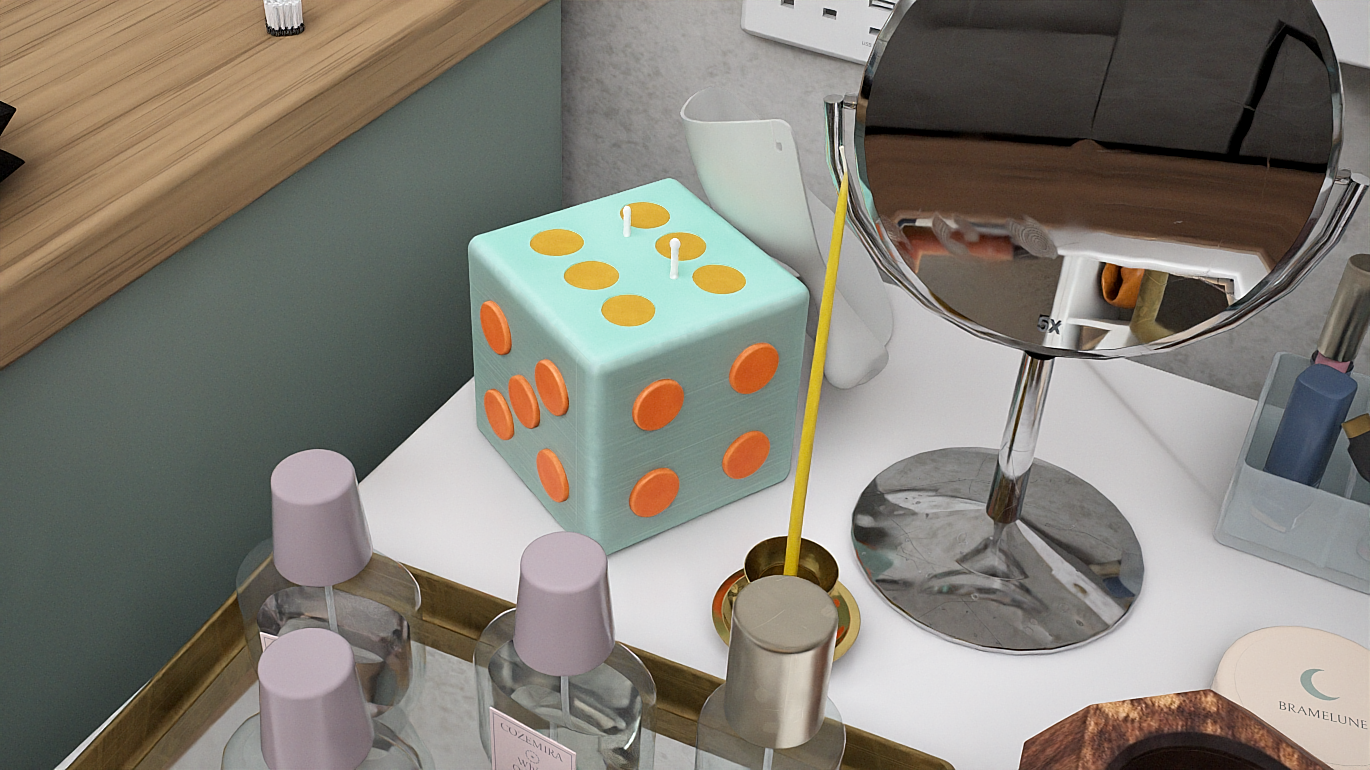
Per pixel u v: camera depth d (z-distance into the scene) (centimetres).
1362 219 68.6
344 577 48.6
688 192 64.8
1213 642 59.8
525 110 79.7
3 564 56.4
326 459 48.2
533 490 63.9
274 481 47.3
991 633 58.9
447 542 62.2
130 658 64.9
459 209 77.0
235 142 58.8
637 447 59.0
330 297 69.5
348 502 47.5
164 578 65.2
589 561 45.2
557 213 63.1
